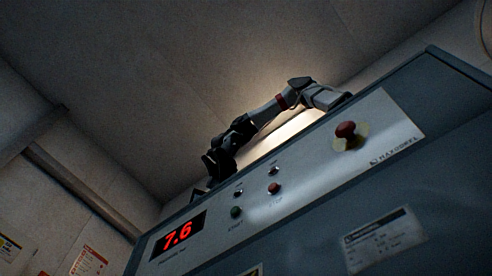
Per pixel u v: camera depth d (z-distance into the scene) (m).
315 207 0.580
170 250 0.815
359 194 0.506
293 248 0.516
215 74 2.643
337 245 0.463
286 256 0.513
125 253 2.587
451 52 1.968
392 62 2.339
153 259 0.840
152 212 3.087
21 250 1.849
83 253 2.298
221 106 2.766
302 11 2.394
